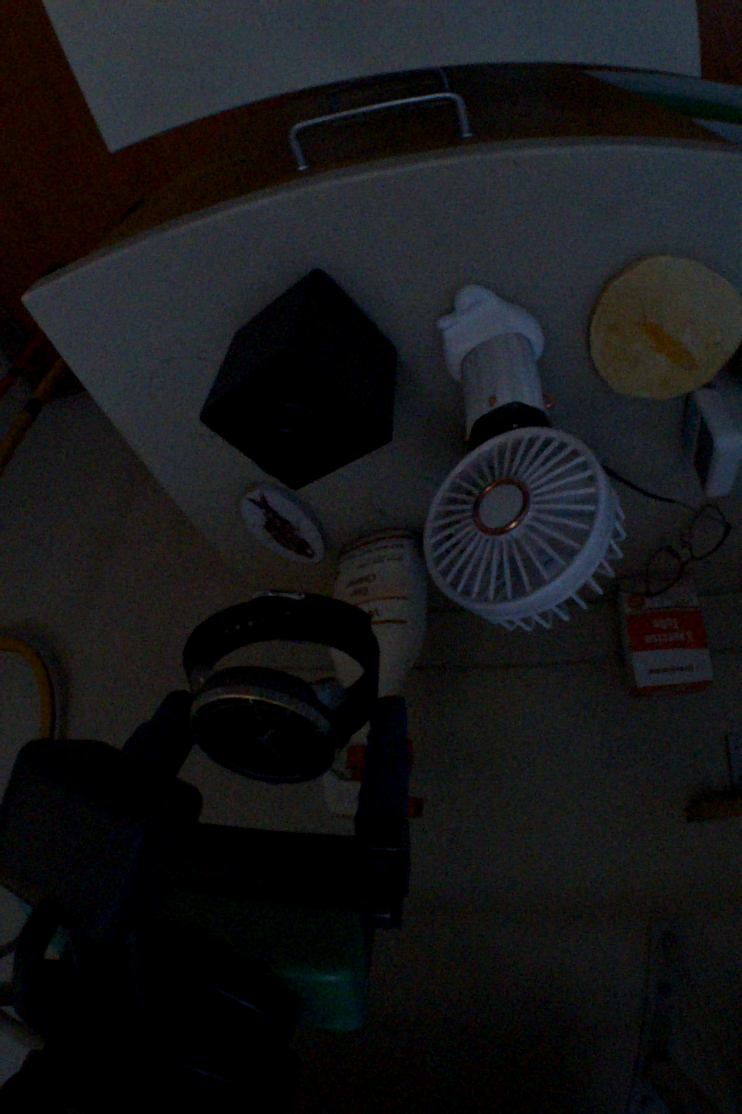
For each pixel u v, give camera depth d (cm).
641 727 52.0
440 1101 34.5
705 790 45.7
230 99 24.2
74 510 103.6
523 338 29.3
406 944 46.3
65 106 74.0
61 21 17.5
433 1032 39.8
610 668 56.8
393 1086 36.8
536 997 39.3
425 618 47.6
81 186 91.9
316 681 15.0
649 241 23.9
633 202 22.1
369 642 17.4
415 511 48.7
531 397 26.0
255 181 34.3
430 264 27.9
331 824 56.0
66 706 75.6
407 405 37.8
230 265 29.0
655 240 23.7
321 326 26.4
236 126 81.9
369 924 10.6
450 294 29.5
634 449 38.3
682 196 20.9
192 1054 5.5
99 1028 5.3
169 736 16.0
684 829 44.3
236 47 21.0
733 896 38.2
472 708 59.3
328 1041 41.4
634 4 14.7
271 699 13.8
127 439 43.7
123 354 35.5
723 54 48.4
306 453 27.1
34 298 31.0
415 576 48.3
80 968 5.3
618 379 31.9
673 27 15.1
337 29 20.0
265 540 53.8
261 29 20.0
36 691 79.0
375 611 46.6
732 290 24.1
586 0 15.6
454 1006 41.0
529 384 26.6
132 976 5.2
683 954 36.5
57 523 103.1
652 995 35.1
